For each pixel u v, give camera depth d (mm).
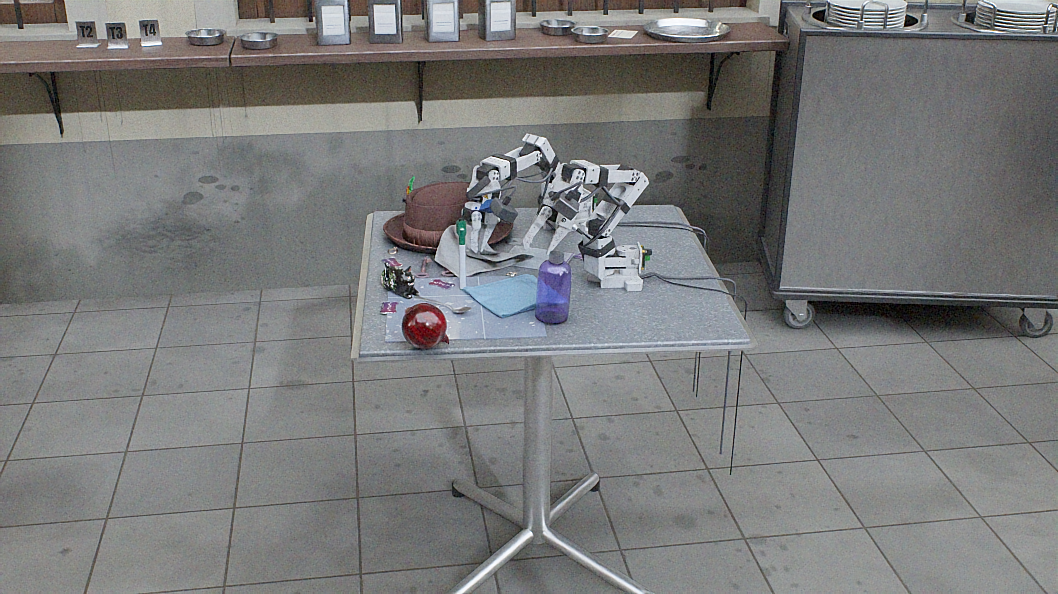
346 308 3891
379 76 3786
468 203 2323
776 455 3090
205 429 3188
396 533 2769
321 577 2618
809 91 3406
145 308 3880
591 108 3942
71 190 3781
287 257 3991
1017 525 2816
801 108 3429
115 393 3364
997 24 3417
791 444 3141
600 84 3912
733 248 4242
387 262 2280
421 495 2911
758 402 3344
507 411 3288
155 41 3496
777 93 3841
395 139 3878
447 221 2446
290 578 2614
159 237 3892
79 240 3854
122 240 3876
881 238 3579
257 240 3949
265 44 3442
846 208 3547
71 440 3132
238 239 3937
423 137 3890
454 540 2745
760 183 4151
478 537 2757
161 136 3757
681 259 2427
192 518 2817
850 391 3406
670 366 3538
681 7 3966
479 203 2324
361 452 3089
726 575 2635
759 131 4068
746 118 4041
